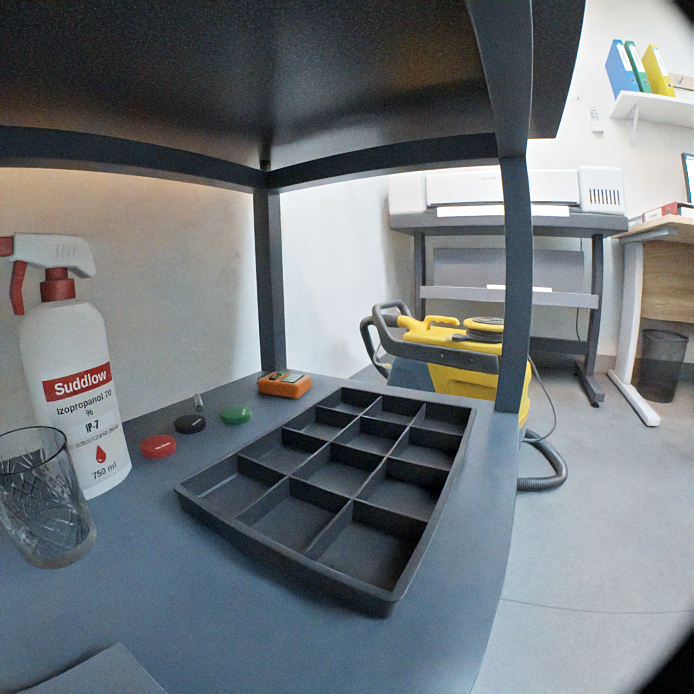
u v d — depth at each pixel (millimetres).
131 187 523
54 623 120
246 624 148
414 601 154
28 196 378
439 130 430
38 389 227
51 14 133
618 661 129
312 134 479
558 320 1384
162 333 611
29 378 227
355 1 175
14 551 170
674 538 262
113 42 196
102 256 498
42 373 226
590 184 834
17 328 390
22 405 398
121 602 153
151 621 142
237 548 217
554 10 122
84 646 111
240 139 487
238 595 171
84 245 265
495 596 140
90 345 264
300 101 364
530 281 360
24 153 261
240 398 532
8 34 132
